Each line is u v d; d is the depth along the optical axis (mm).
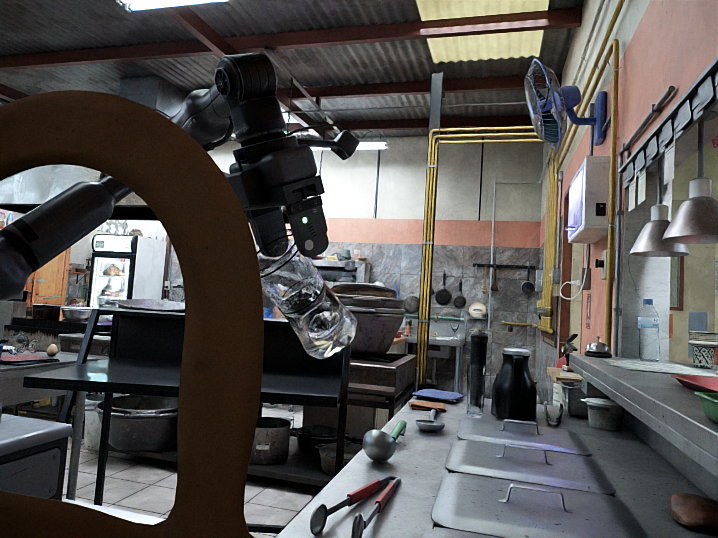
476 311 5578
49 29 3797
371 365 3019
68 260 7815
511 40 3621
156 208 140
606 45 2287
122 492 2995
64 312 4324
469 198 5803
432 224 3870
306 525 742
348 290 3961
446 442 1254
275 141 510
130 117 144
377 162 6053
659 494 974
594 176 1972
